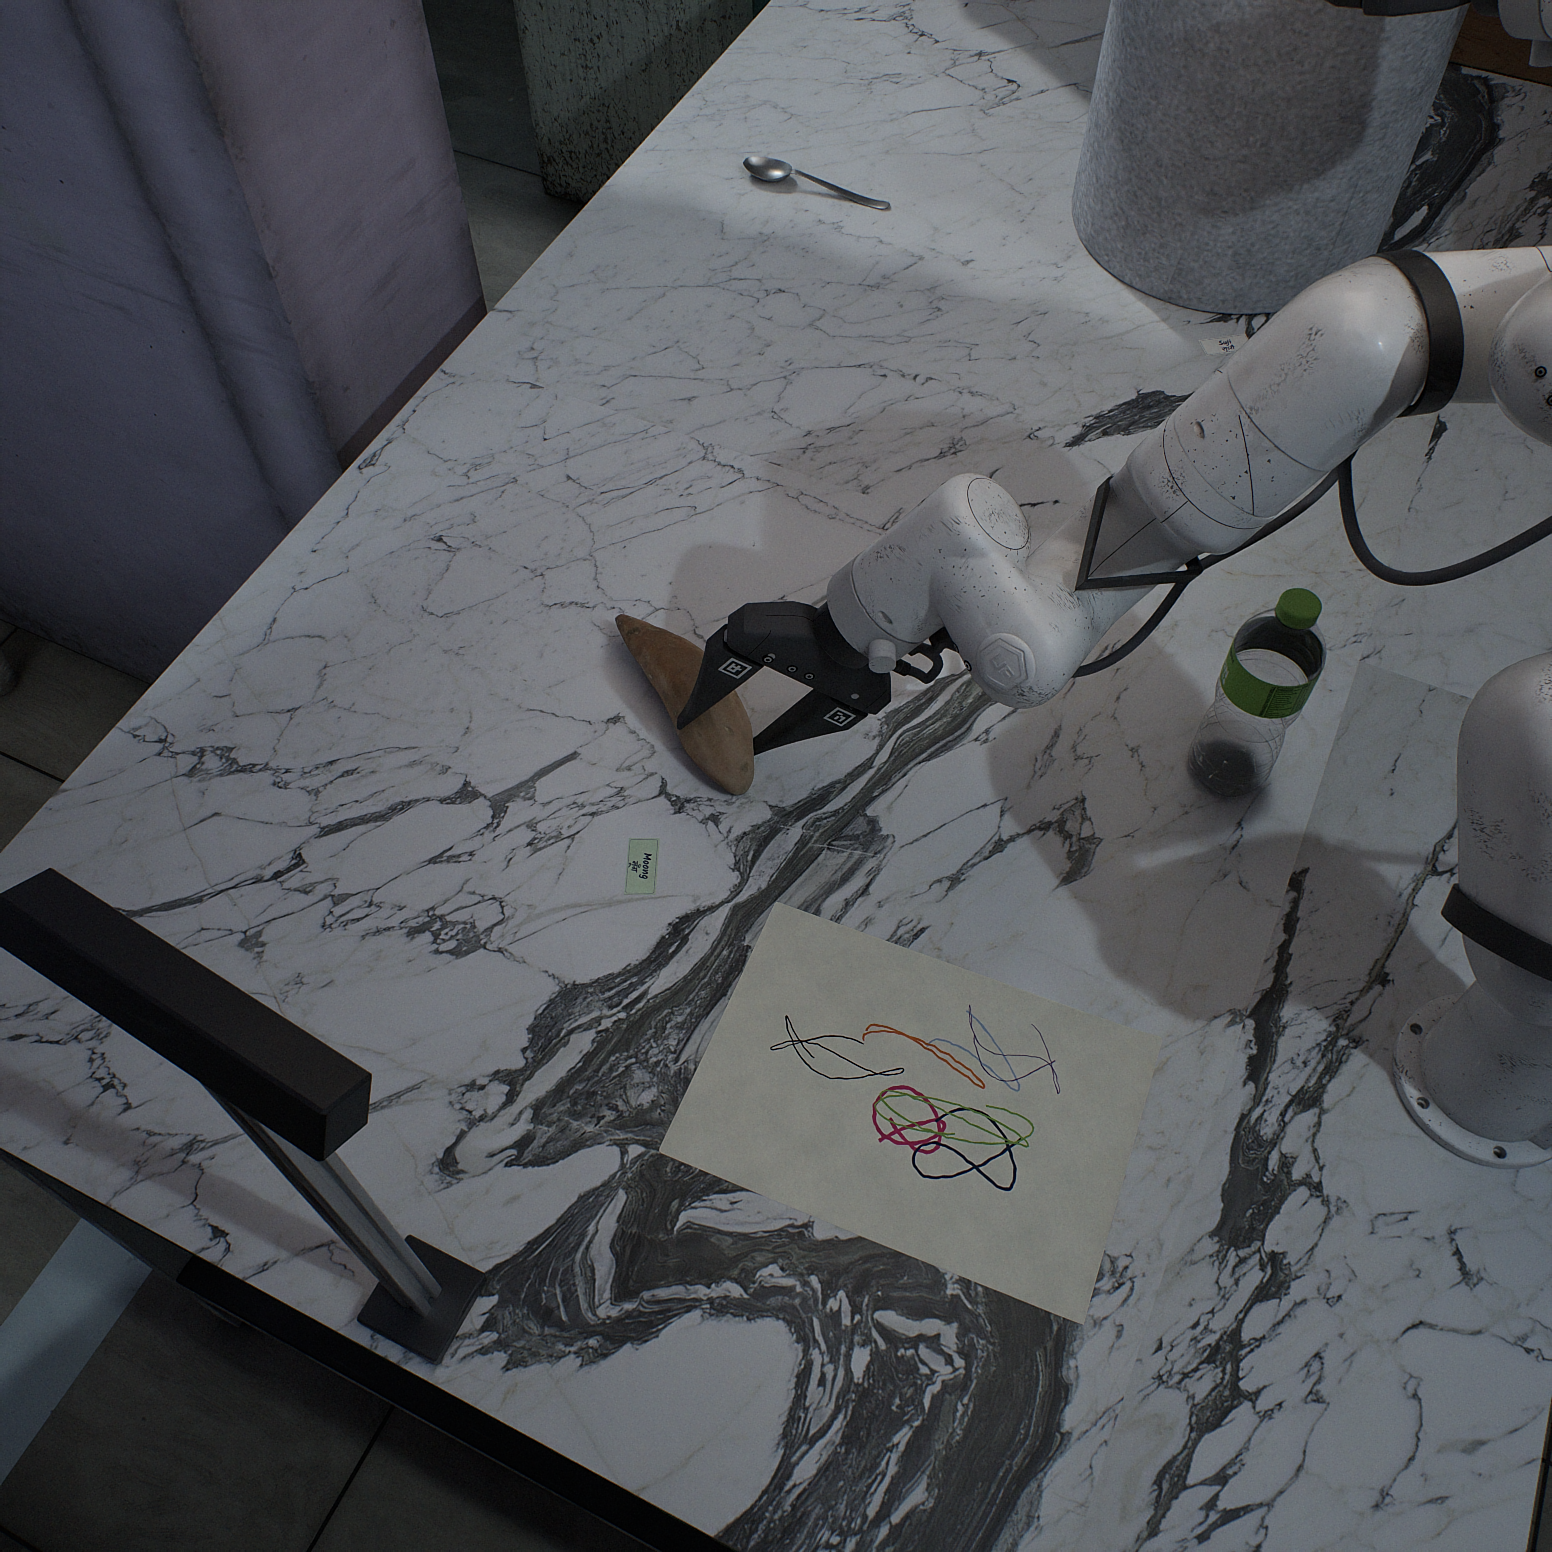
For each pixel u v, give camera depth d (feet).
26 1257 5.698
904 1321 2.991
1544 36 2.924
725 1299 3.019
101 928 1.818
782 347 4.706
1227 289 4.695
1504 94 5.497
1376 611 4.060
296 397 4.696
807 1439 2.866
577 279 4.909
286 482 5.139
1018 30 5.773
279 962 3.466
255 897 3.566
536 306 4.831
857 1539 2.767
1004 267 4.931
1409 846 3.627
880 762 3.782
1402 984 3.414
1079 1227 3.095
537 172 9.734
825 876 3.589
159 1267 4.783
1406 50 4.078
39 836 3.670
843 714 3.554
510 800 3.722
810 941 3.486
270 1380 5.435
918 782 3.745
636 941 3.491
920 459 4.412
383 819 3.692
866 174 5.236
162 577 6.259
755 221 5.084
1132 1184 3.150
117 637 7.020
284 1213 3.126
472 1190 3.152
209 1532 5.150
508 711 3.883
